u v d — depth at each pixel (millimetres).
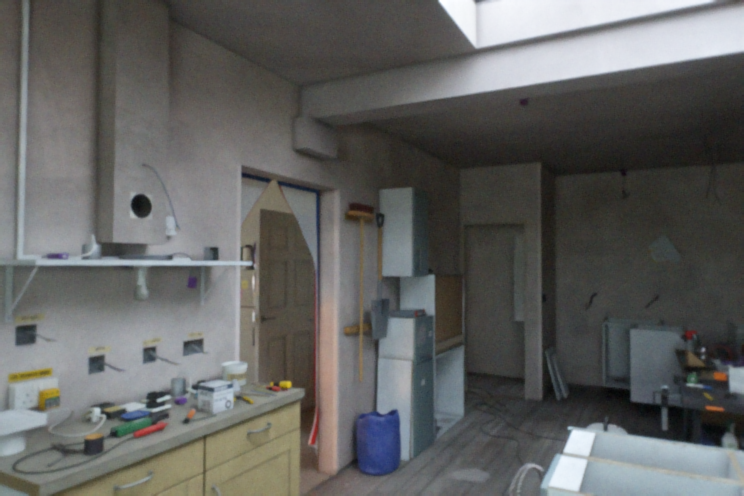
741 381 2905
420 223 4230
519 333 6763
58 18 1945
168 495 1779
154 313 2311
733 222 5707
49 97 1912
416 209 4159
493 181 5926
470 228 7111
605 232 6312
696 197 5877
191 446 1871
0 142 1765
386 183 4401
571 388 6278
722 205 5759
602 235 6327
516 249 6089
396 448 3732
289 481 2385
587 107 3721
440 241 5547
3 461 1546
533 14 2576
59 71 1946
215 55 2657
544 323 5807
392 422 3718
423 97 2898
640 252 6128
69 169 1976
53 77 1926
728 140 4686
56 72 1936
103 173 2055
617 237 6248
